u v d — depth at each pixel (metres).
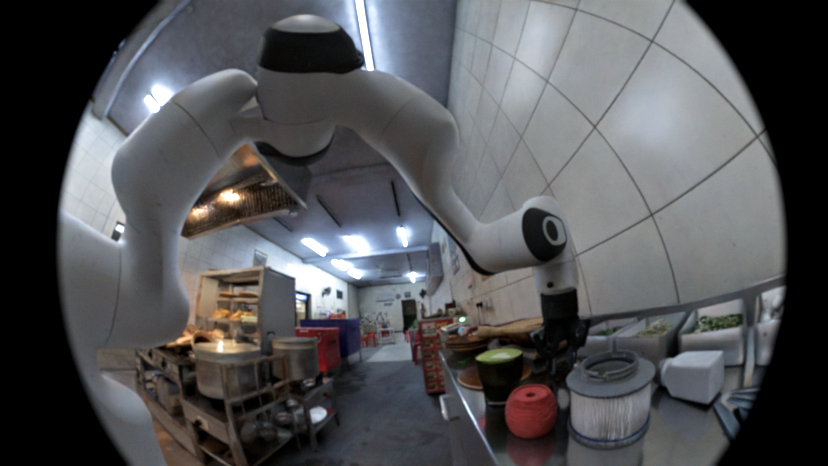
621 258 0.342
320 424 0.966
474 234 0.334
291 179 1.227
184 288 0.119
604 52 0.181
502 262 0.287
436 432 1.099
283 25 0.064
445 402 1.645
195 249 2.018
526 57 0.470
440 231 3.769
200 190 0.113
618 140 0.278
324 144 0.224
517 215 0.255
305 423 0.912
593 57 0.221
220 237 2.675
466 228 0.329
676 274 0.178
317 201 3.311
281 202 1.370
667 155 0.160
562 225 0.254
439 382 1.917
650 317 0.220
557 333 0.274
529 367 0.349
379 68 1.334
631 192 0.284
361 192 3.304
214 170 0.121
